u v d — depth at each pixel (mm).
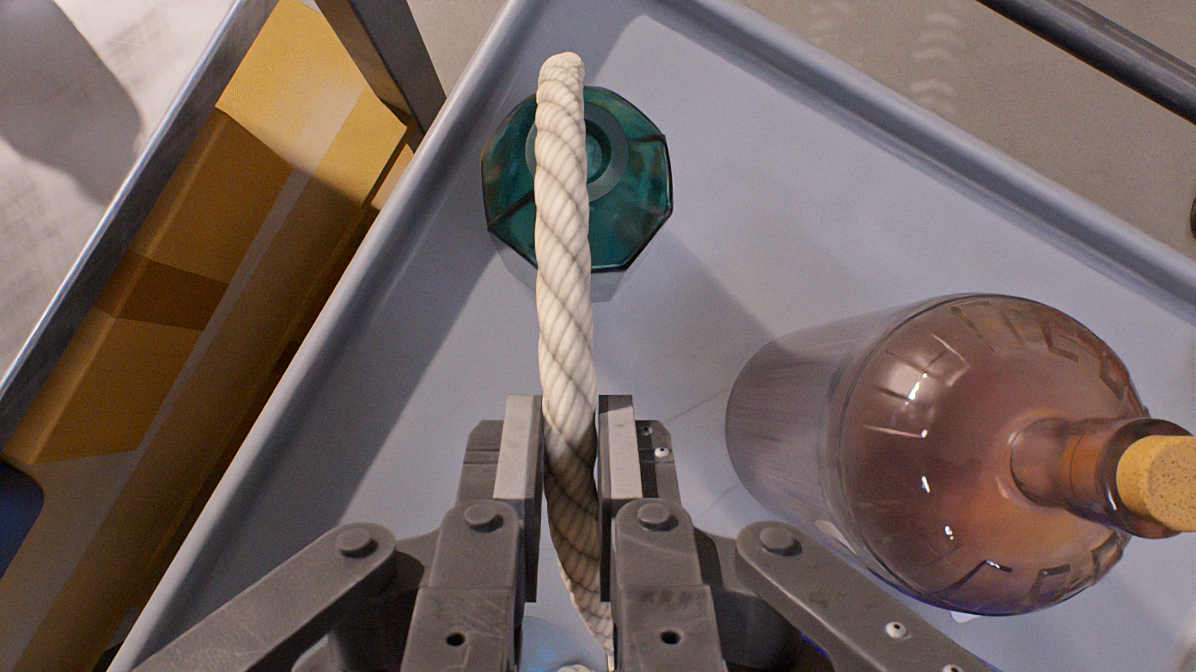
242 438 1087
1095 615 426
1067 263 434
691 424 422
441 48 1286
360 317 413
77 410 623
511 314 421
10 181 384
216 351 758
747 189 429
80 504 746
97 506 746
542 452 181
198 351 757
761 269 428
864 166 433
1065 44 470
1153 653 426
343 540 138
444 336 419
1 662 736
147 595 1092
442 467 416
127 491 748
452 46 1287
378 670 143
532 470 160
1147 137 1326
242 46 411
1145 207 1320
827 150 432
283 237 765
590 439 178
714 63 432
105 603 743
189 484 751
